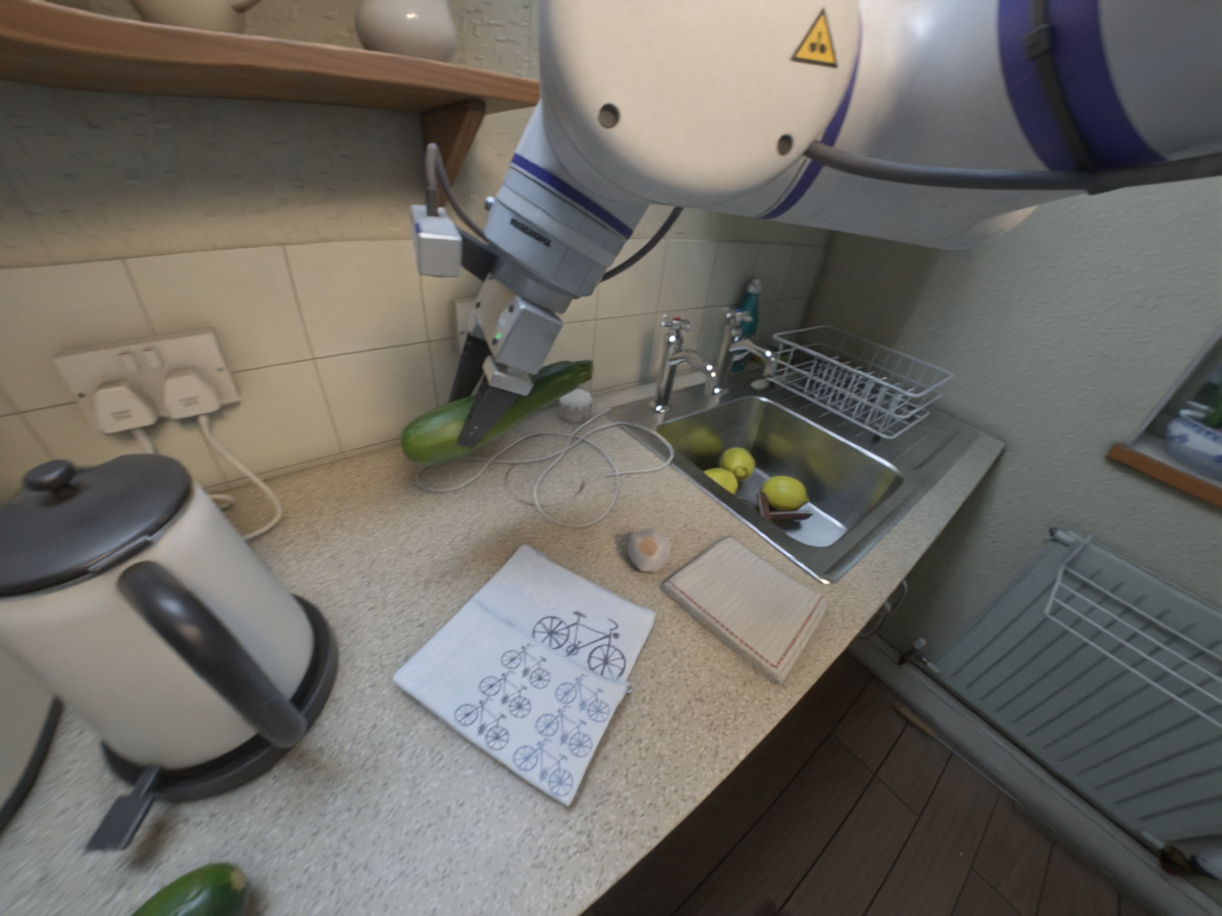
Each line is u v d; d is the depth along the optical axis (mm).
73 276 329
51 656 176
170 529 210
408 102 372
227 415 476
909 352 1012
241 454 507
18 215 292
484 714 321
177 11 224
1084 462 776
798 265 1056
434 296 564
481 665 358
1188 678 660
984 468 771
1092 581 767
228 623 245
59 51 184
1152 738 720
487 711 324
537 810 283
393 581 435
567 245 266
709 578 471
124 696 201
